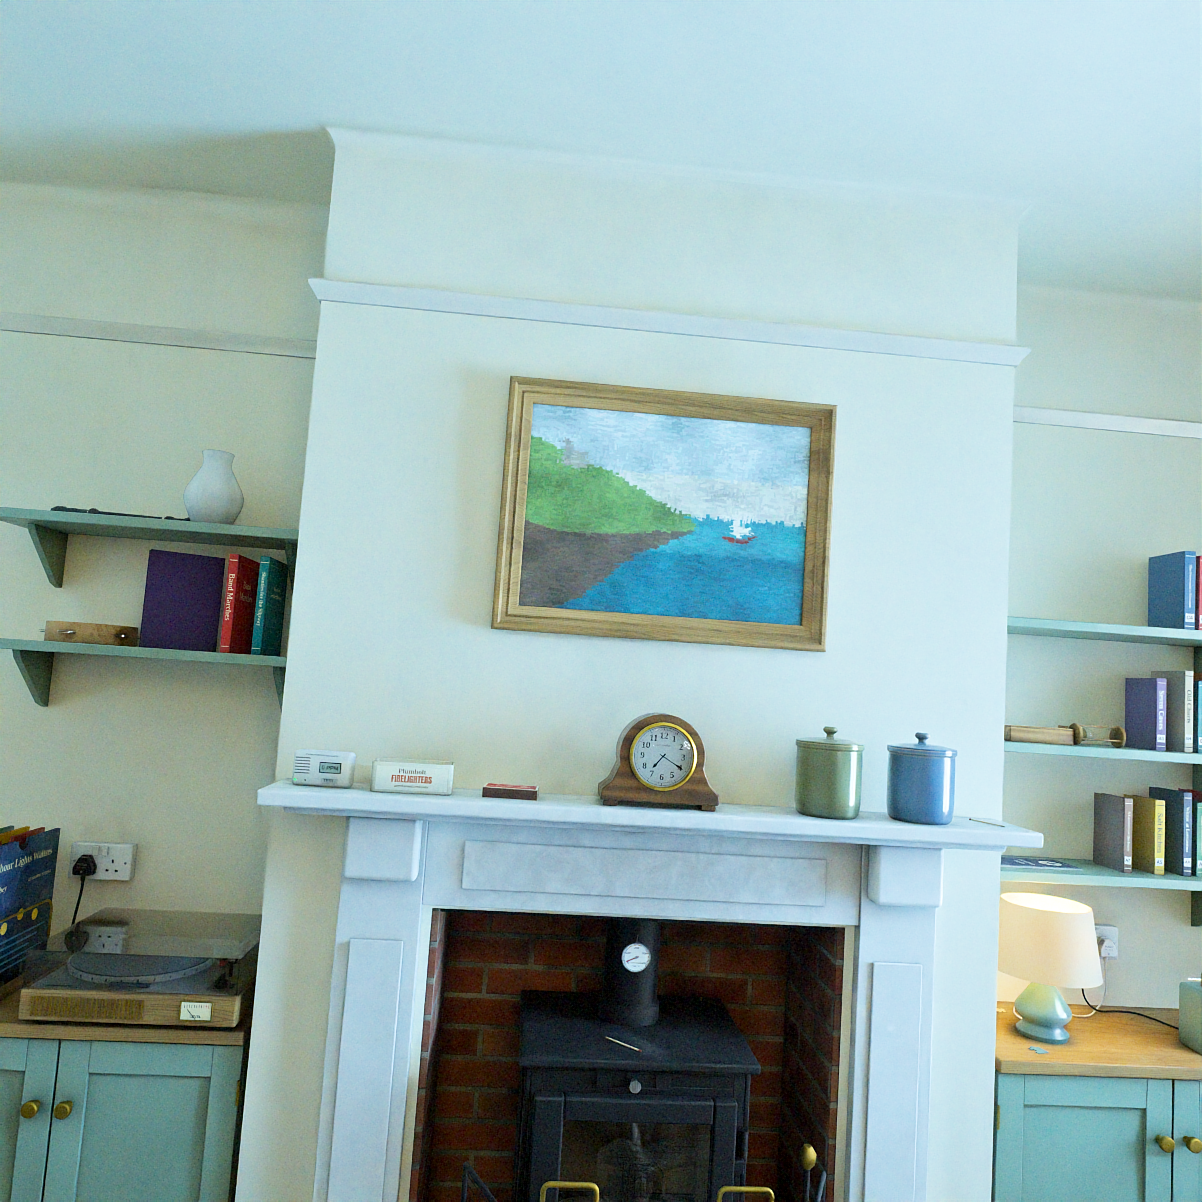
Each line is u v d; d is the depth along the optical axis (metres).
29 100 2.015
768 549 2.031
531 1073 1.825
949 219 2.148
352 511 1.983
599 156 2.069
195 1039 1.873
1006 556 2.092
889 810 1.909
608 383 2.051
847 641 2.046
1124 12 1.553
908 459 2.092
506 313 2.036
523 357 2.040
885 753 2.032
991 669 2.067
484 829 1.921
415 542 1.988
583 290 2.064
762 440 2.048
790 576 2.031
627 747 1.829
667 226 2.092
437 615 1.979
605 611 1.993
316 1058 1.886
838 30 1.640
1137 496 2.556
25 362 2.345
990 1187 1.973
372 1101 1.848
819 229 2.120
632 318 2.050
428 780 1.806
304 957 1.900
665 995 2.307
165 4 1.688
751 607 2.019
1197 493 2.571
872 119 1.885
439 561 1.989
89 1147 1.859
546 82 1.837
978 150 1.967
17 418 2.332
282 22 1.715
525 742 1.972
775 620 2.021
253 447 2.373
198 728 2.305
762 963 2.332
